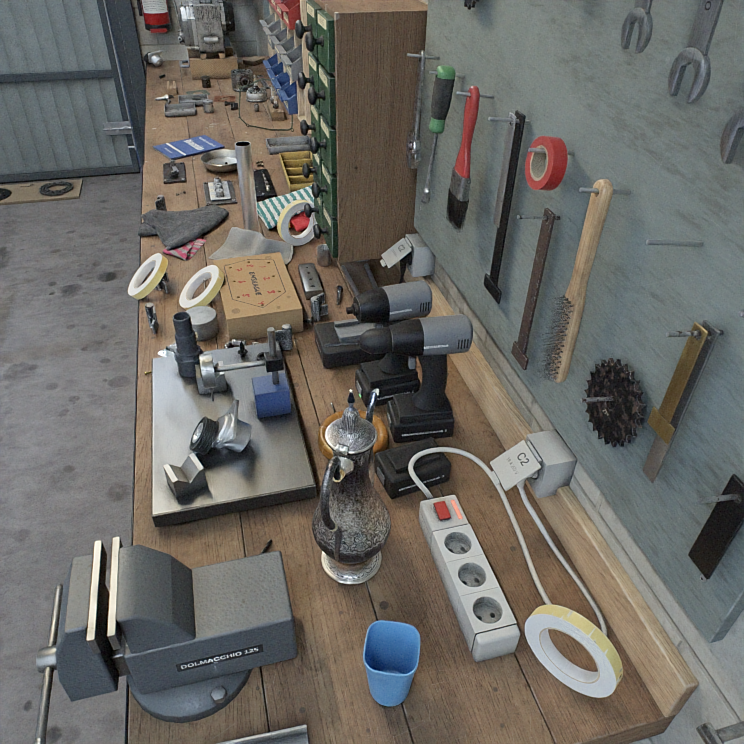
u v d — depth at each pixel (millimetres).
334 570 929
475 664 831
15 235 3663
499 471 964
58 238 3644
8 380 2657
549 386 921
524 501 991
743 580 607
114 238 3656
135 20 3846
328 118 1270
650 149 643
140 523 997
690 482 659
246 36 4052
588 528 906
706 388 616
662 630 787
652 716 784
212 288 1414
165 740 753
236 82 2882
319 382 1274
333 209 1378
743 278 554
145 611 682
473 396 1248
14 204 3985
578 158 767
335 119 1263
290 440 1089
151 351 1343
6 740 1580
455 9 1041
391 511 1024
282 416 1135
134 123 4190
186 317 1174
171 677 753
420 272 1413
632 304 708
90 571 712
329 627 868
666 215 635
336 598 902
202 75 3048
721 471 613
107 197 4091
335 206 1375
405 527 1000
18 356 2785
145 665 725
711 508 634
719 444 611
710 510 636
